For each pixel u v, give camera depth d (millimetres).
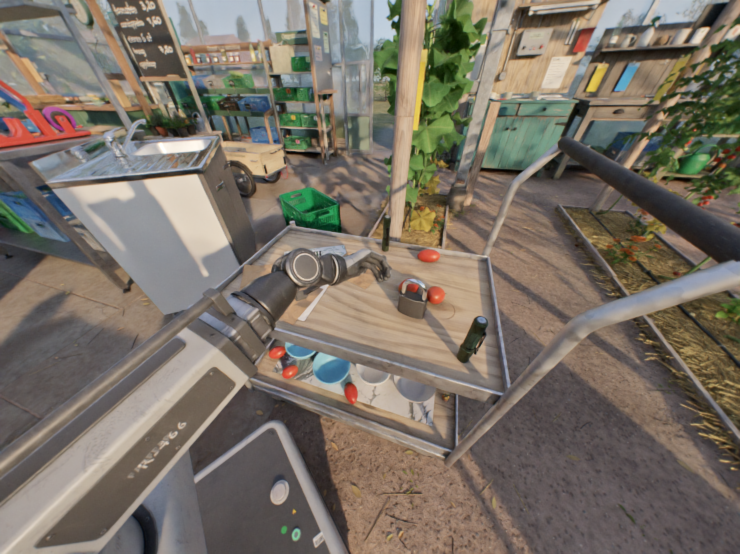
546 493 808
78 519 194
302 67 3526
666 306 234
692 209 253
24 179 1140
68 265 1878
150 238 1062
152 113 2701
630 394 1053
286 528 576
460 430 954
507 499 798
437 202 2564
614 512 772
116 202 942
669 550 712
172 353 257
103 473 201
